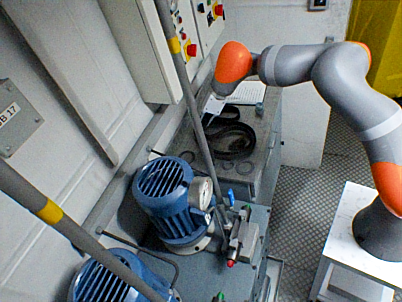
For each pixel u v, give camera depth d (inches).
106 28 36.51
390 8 73.62
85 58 34.11
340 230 46.25
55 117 31.47
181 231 42.77
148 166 40.98
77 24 32.23
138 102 45.09
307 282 68.31
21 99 25.27
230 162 52.77
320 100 68.00
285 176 88.68
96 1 34.37
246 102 62.97
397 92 91.33
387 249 40.75
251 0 55.62
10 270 29.21
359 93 29.79
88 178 37.47
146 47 37.31
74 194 35.65
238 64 39.88
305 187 84.96
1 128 24.05
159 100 44.53
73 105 31.14
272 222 79.69
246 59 40.05
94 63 35.52
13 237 28.98
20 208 29.22
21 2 26.31
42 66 29.16
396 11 71.41
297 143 81.78
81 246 15.38
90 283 35.66
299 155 85.41
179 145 58.32
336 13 52.36
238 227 44.69
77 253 37.63
